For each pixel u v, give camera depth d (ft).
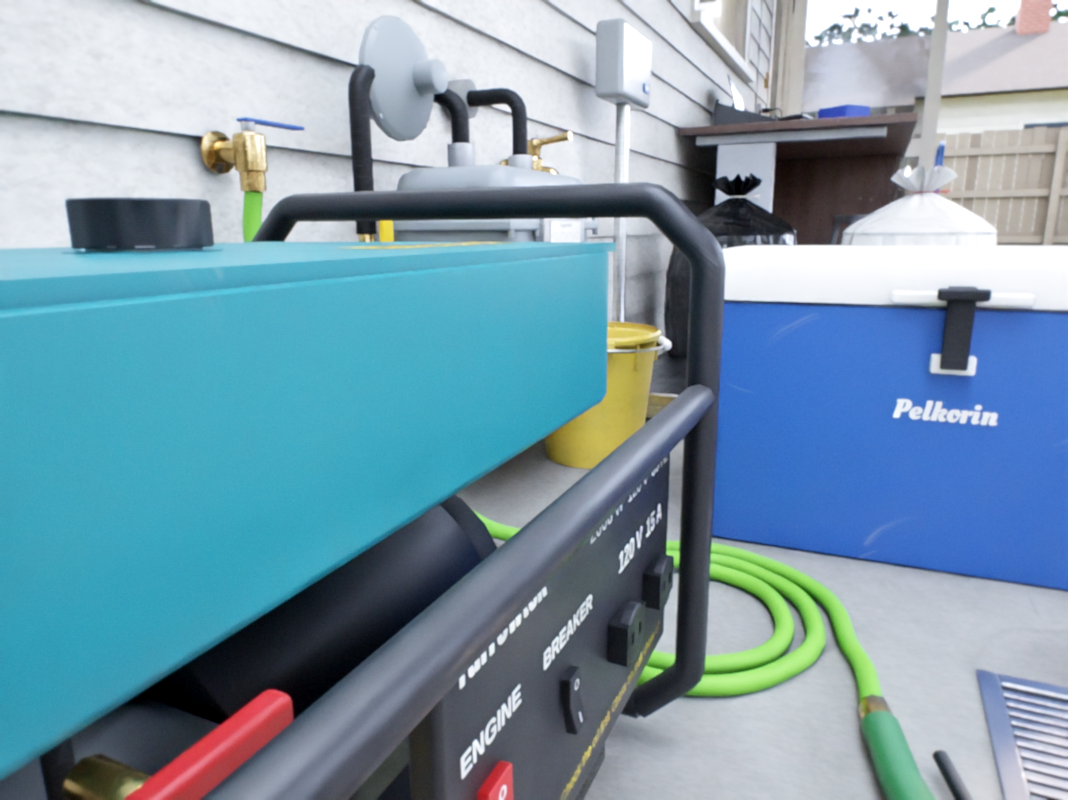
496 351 1.111
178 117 2.341
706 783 1.844
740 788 1.827
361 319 0.810
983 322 2.664
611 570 1.368
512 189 1.820
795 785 1.836
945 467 2.834
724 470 3.185
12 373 0.483
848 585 2.856
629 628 1.366
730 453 3.155
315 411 0.755
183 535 0.619
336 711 0.559
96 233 1.034
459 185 3.002
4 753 0.501
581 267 1.401
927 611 2.659
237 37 2.554
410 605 1.546
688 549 1.806
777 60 16.058
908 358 2.790
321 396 0.761
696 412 1.550
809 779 1.855
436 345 0.955
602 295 1.524
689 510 1.784
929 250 3.002
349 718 0.557
